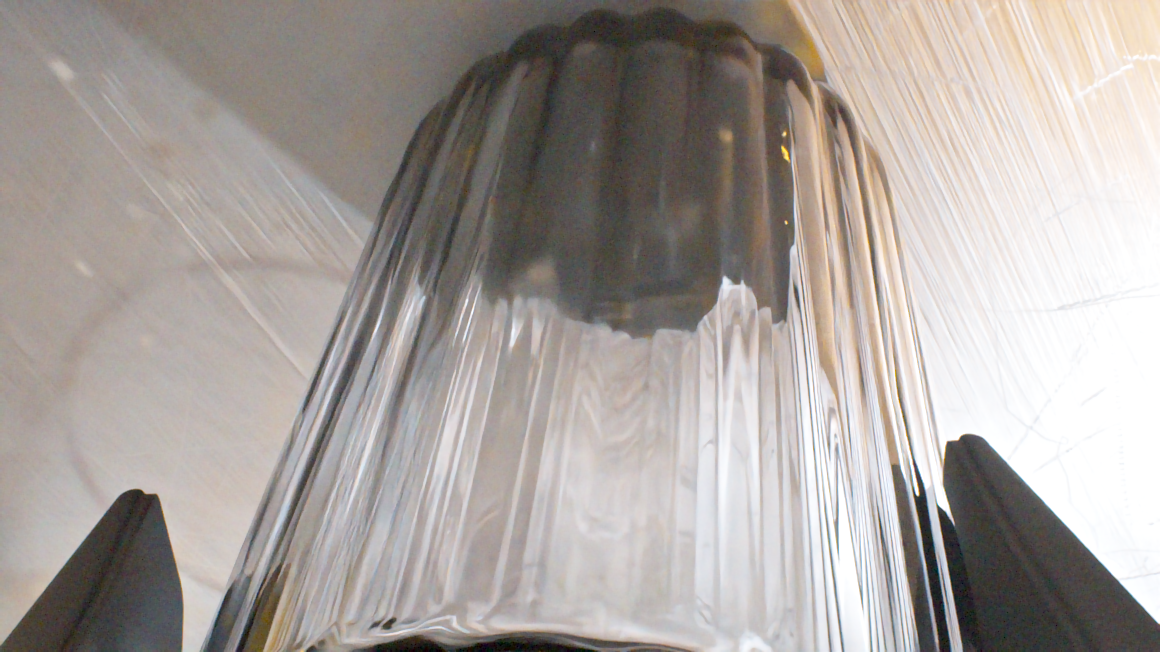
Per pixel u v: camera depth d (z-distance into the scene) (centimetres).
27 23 16.8
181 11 16.5
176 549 23.1
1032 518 9.4
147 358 20.3
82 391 20.9
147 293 19.4
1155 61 15.7
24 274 19.4
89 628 9.0
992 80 16.0
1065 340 18.4
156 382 20.6
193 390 20.6
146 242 18.9
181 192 18.2
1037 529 9.3
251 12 16.4
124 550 9.8
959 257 17.7
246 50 16.8
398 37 16.5
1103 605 8.5
